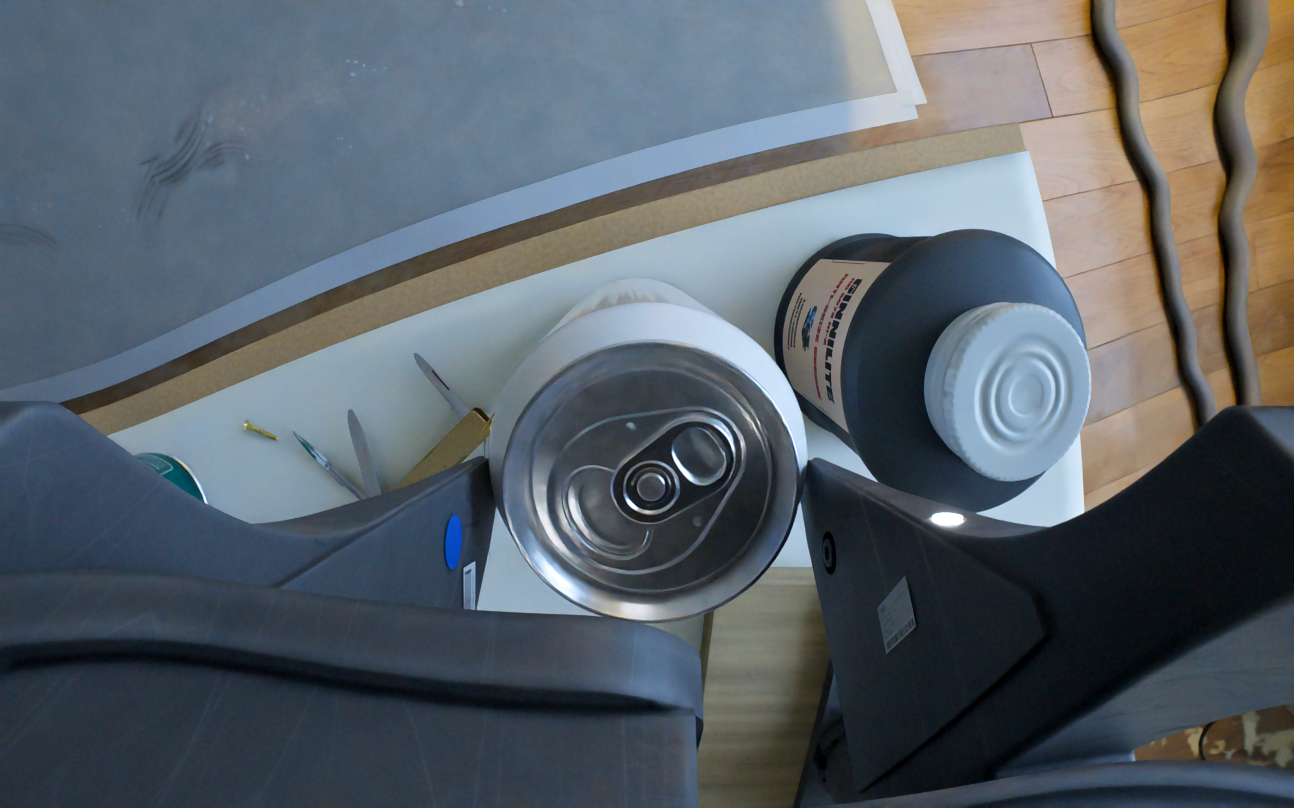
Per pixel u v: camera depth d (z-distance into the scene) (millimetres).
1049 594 56
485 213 976
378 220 967
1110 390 1103
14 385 965
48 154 898
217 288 963
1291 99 1018
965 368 167
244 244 953
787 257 284
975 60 975
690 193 277
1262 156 1035
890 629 94
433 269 990
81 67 877
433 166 958
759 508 131
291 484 288
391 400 285
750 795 318
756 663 301
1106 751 63
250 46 889
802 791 310
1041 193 1025
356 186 953
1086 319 1072
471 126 950
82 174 905
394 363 282
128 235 930
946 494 199
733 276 284
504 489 123
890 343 188
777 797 320
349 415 277
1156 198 1014
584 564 131
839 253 260
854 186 280
